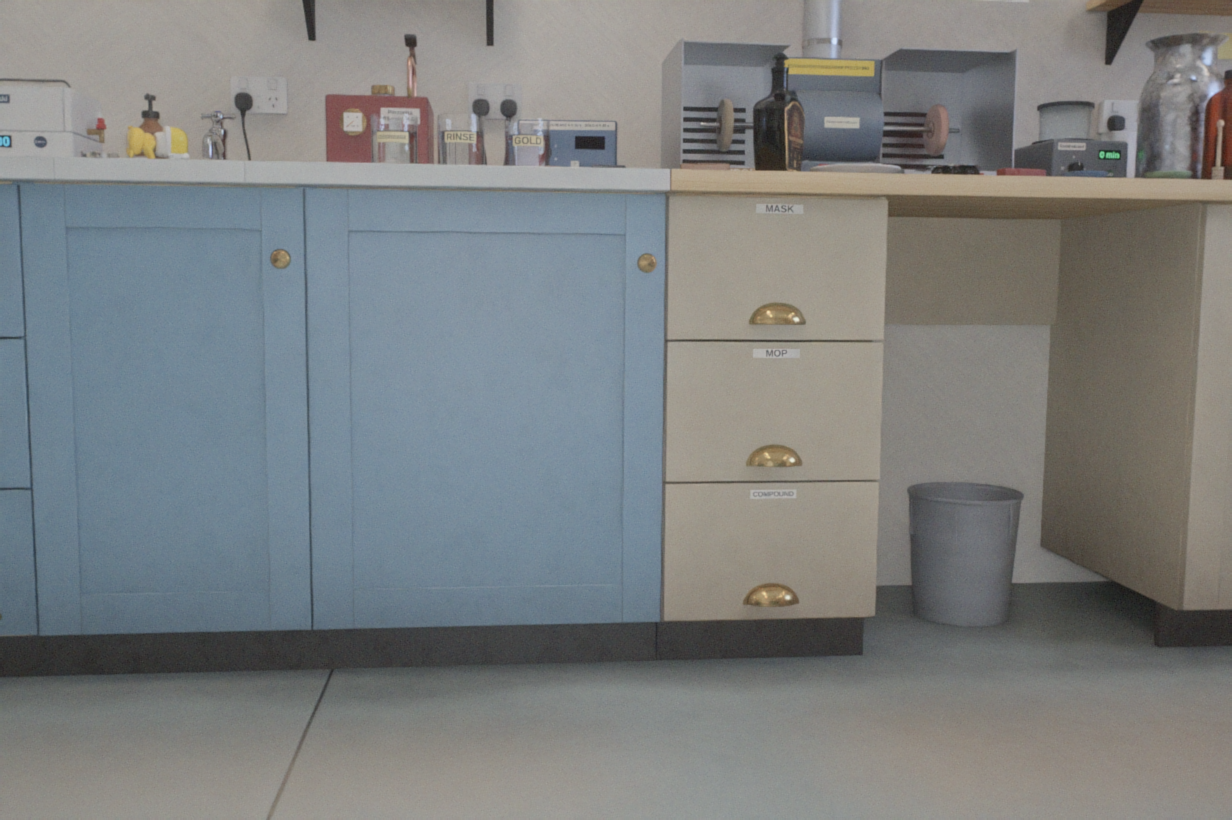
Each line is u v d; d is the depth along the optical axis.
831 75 2.359
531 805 1.555
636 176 1.966
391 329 1.992
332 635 2.097
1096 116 2.676
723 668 2.126
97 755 1.708
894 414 2.698
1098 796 1.598
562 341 2.026
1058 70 2.655
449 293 1.996
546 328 2.020
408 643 2.113
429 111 2.308
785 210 2.035
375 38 2.489
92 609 1.980
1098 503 2.498
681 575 2.083
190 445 1.976
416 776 1.644
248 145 2.443
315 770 1.661
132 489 1.974
